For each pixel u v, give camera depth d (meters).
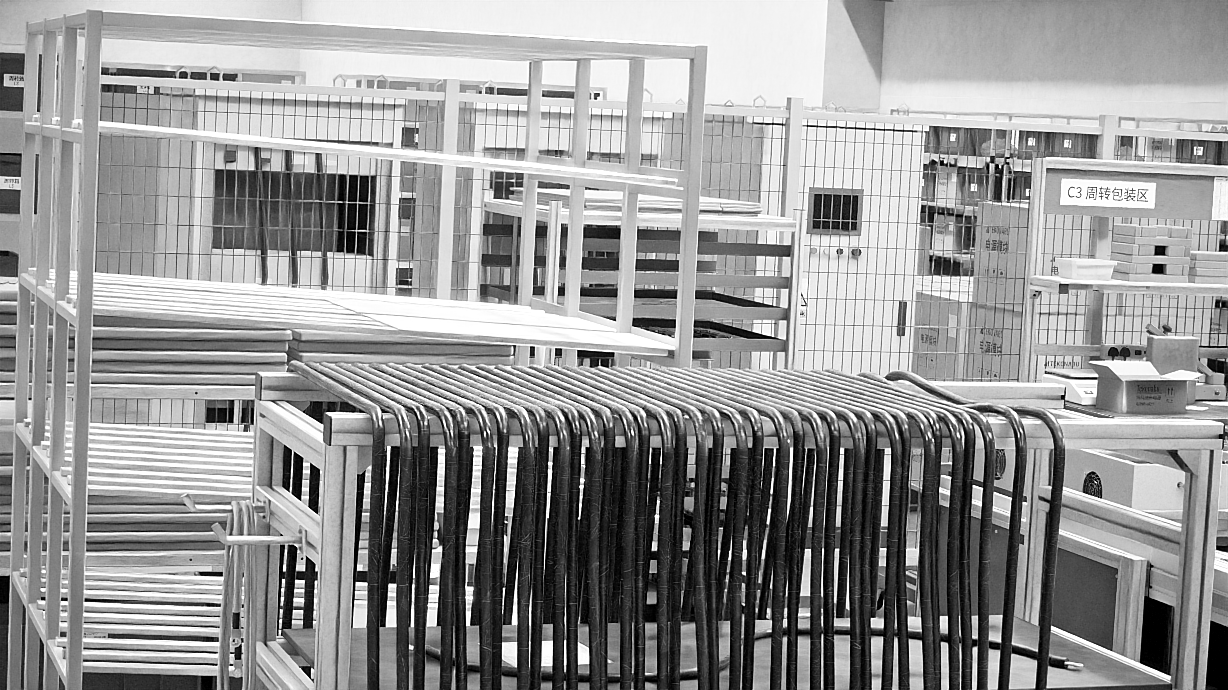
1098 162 9.819
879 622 4.164
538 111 6.350
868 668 3.542
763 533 4.183
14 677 6.068
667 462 3.422
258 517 3.815
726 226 7.296
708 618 3.474
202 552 6.612
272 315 5.206
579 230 6.010
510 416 3.427
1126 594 6.655
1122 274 9.728
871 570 4.226
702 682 3.420
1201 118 20.378
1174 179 9.954
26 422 5.943
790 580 3.519
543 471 3.388
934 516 3.582
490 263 7.804
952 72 24.655
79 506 4.922
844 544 4.200
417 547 3.343
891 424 3.550
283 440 3.622
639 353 5.348
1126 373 9.446
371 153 5.117
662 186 5.420
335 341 6.702
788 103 9.486
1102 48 21.905
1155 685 3.788
